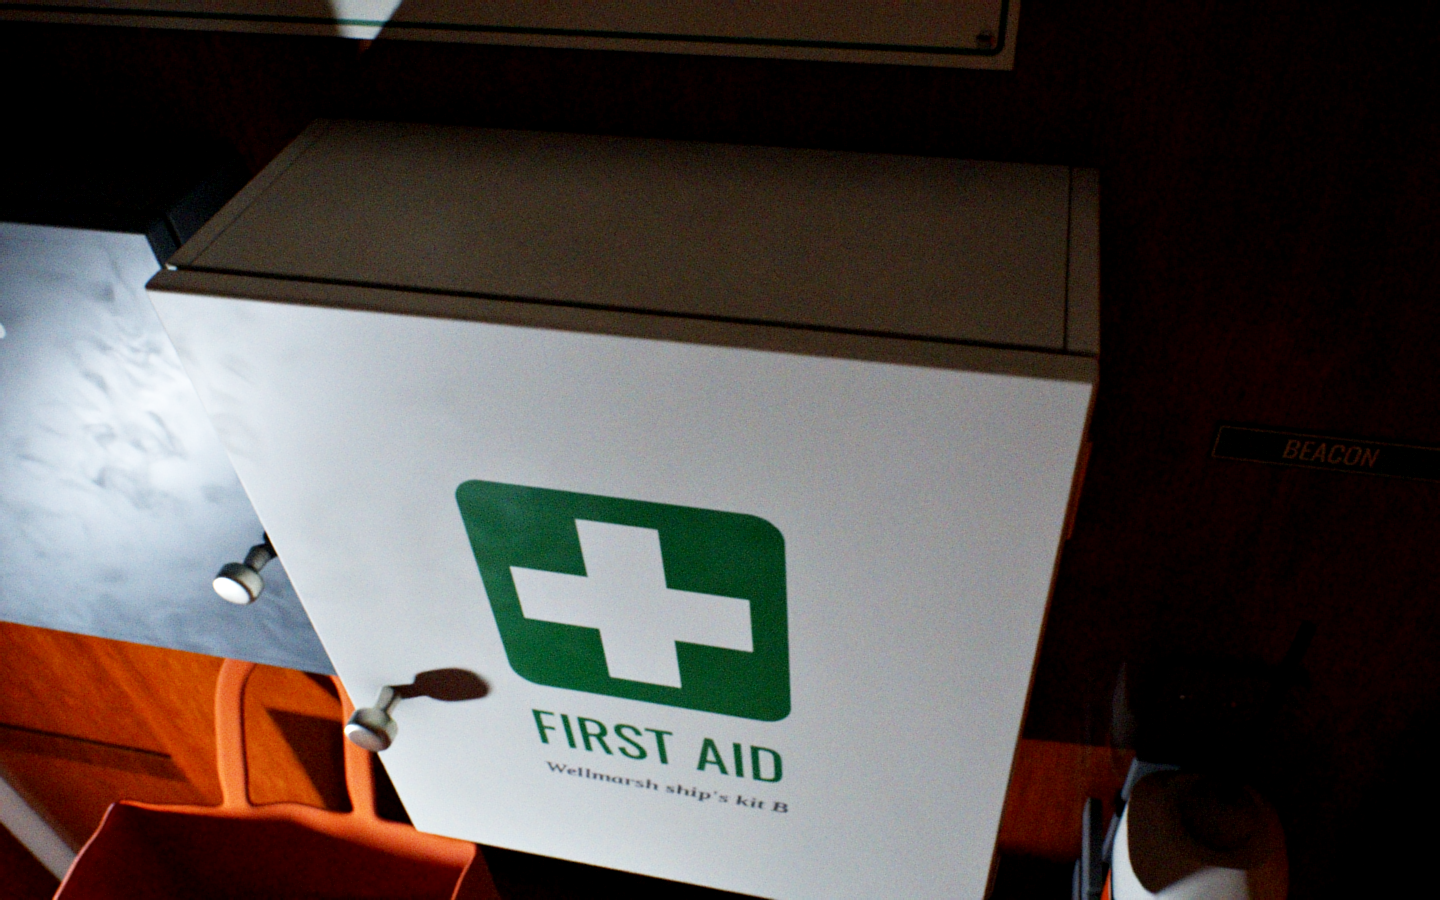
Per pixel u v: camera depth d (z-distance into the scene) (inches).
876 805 22.72
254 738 39.45
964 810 22.12
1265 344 19.79
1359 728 26.32
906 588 17.92
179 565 26.99
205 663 36.43
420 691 23.54
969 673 19.08
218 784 42.86
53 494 26.04
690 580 18.99
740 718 21.59
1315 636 24.54
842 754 21.69
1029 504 16.08
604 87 19.14
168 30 20.23
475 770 25.46
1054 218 17.12
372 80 20.03
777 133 19.03
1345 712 26.04
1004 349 14.89
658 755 23.23
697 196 18.07
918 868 24.13
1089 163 18.19
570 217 17.78
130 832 35.77
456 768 25.60
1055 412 14.84
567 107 19.56
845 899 25.89
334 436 18.40
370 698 24.21
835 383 15.31
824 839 24.15
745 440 16.43
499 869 41.99
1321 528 22.40
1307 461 21.29
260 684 36.60
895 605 18.27
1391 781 27.41
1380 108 16.61
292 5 19.14
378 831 34.48
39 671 40.90
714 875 26.50
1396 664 24.59
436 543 19.83
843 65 17.95
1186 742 27.57
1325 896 31.55
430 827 28.10
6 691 42.71
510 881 41.63
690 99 18.94
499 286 16.48
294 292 16.61
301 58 20.03
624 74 18.89
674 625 19.98
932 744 20.79
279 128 21.19
